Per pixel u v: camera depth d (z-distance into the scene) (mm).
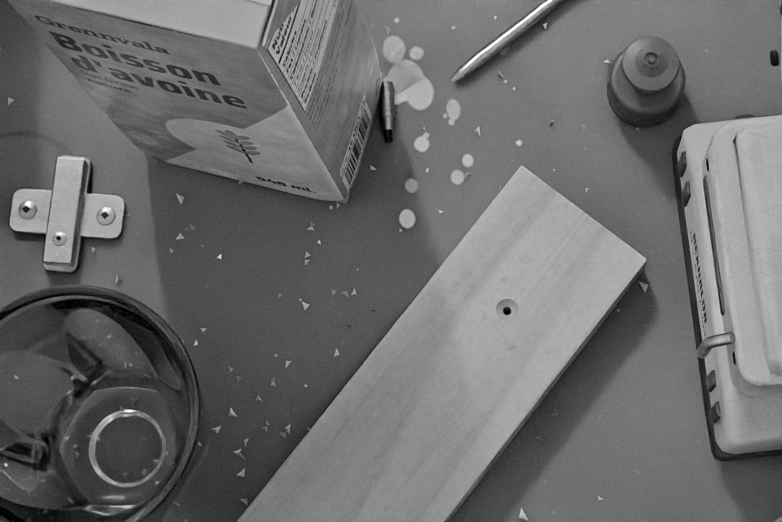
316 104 681
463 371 751
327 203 786
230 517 757
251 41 595
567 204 766
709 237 725
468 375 751
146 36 610
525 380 750
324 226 784
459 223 784
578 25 804
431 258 781
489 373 751
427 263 780
